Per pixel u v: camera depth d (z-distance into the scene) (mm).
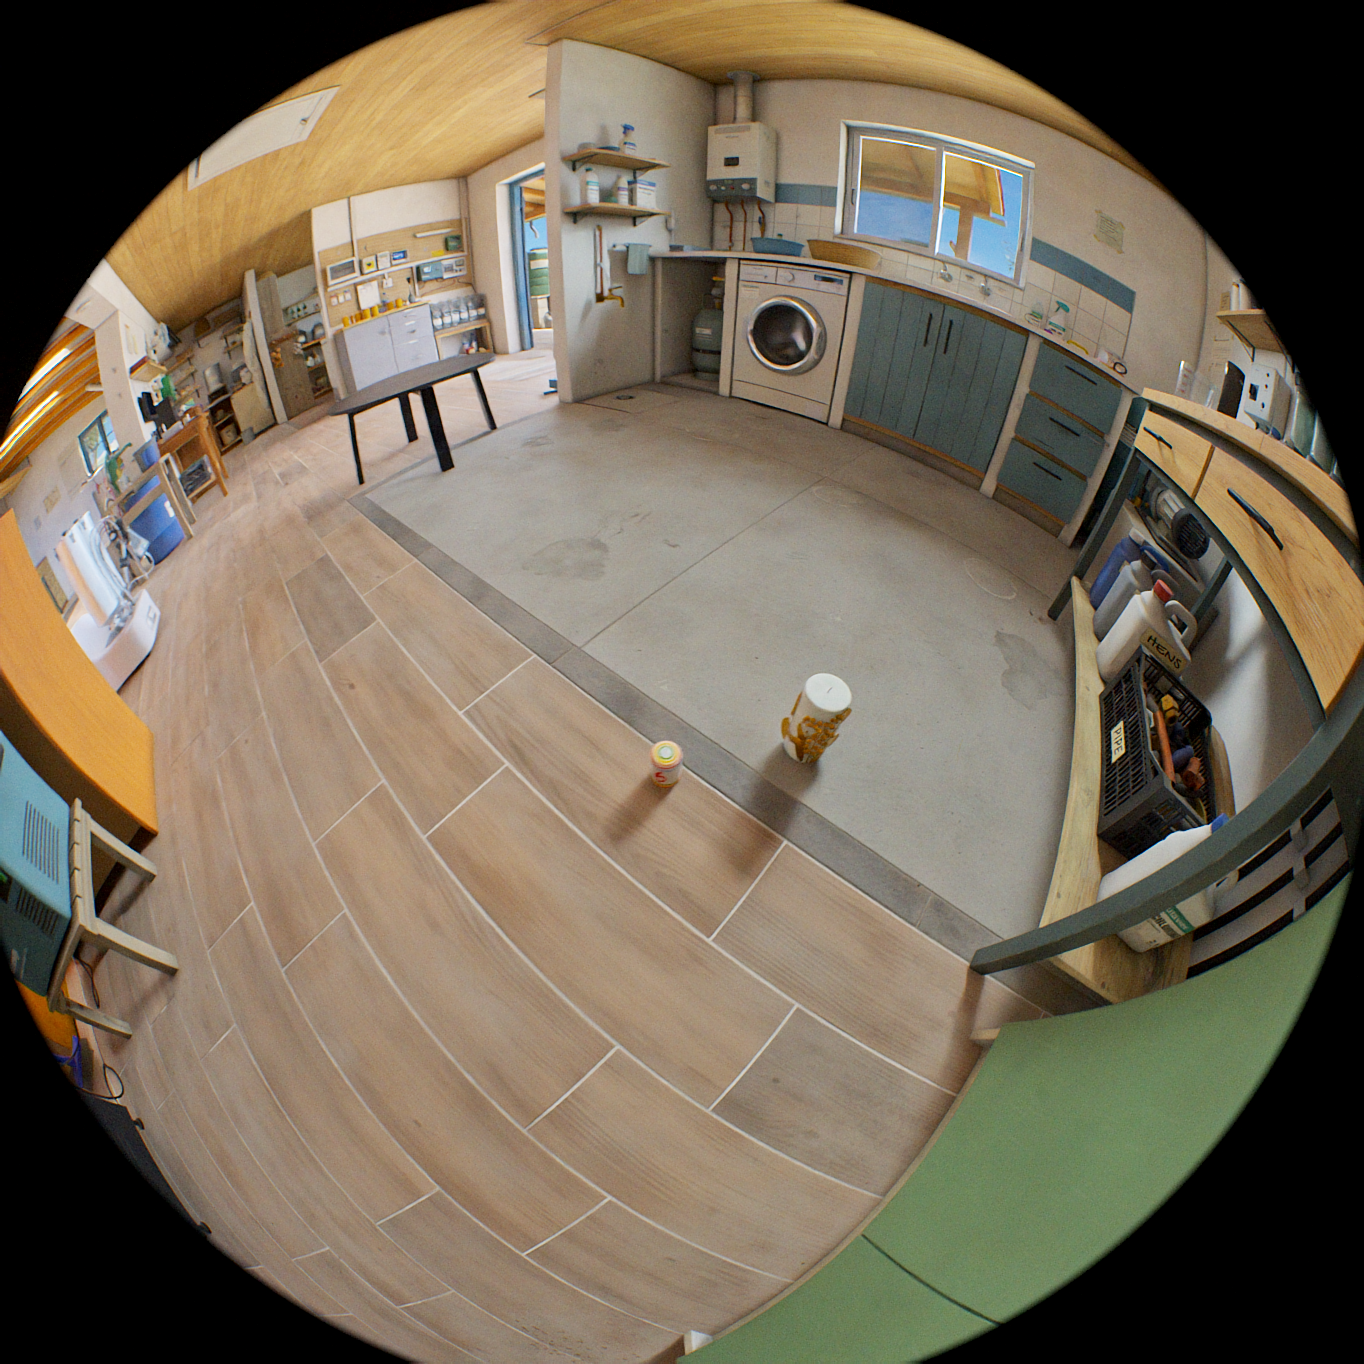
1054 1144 125
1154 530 771
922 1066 417
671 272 1816
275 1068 337
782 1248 241
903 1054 435
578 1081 434
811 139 926
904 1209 198
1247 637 400
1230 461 155
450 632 939
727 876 626
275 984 438
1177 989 125
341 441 2153
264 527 1441
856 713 812
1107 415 882
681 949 559
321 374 4346
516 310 3344
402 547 1184
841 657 902
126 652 795
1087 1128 106
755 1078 438
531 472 1466
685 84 678
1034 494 1371
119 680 788
